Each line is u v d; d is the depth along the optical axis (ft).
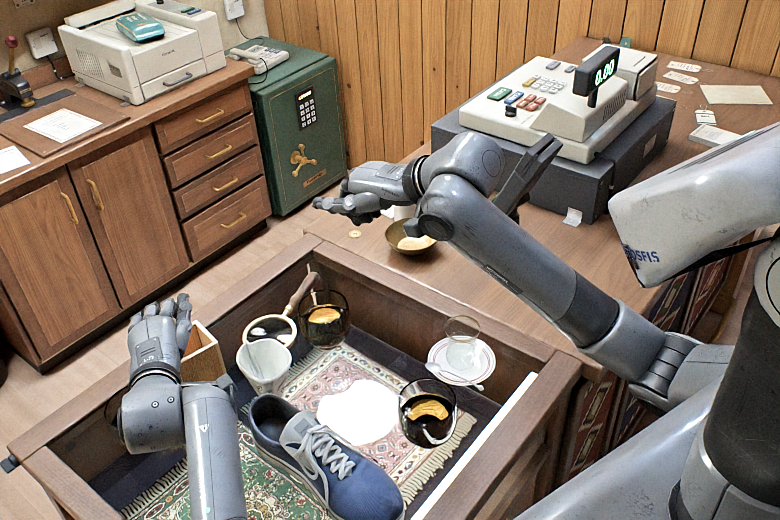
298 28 10.201
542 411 3.522
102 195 7.427
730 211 0.756
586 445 4.933
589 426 4.769
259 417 3.436
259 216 9.517
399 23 8.963
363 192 2.928
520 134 4.850
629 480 1.288
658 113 5.190
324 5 9.632
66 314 7.609
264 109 8.950
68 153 6.883
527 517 1.264
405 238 4.679
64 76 8.288
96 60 7.646
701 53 6.787
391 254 4.596
